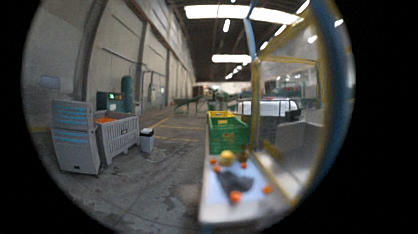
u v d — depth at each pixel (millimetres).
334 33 141
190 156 2034
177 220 574
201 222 242
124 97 4645
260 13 12152
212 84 40837
